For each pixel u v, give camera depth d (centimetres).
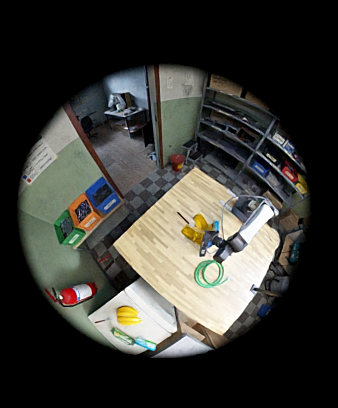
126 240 71.1
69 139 64.6
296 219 127.9
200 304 52.5
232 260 62.8
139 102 218.8
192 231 69.3
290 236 138.9
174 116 131.5
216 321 45.8
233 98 104.1
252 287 51.9
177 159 187.5
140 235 72.3
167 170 214.1
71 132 61.6
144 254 67.3
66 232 100.4
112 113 229.1
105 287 111.7
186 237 71.0
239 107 110.3
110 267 143.4
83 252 130.6
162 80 72.4
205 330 75.0
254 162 144.2
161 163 199.8
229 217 75.4
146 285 92.4
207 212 77.6
